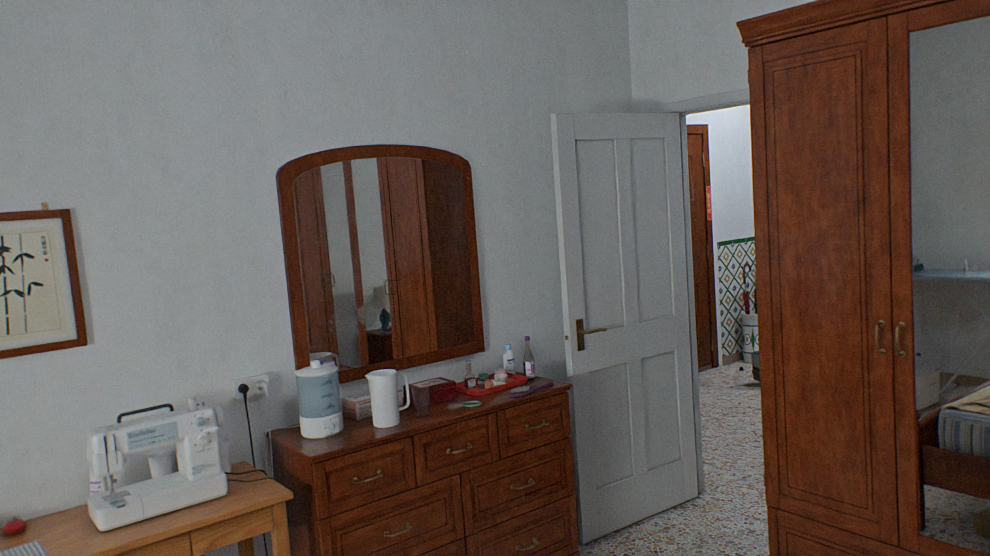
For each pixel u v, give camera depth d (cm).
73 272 259.1
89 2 261.2
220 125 288.0
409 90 335.6
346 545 277.2
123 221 269.5
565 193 353.8
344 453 274.4
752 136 287.9
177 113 278.8
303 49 306.2
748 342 699.9
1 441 250.9
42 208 254.7
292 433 295.4
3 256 248.2
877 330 255.9
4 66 247.7
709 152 680.2
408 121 335.9
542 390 330.9
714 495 416.6
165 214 277.6
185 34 279.6
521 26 371.3
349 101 318.8
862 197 258.3
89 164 262.7
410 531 293.1
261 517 256.8
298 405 310.3
